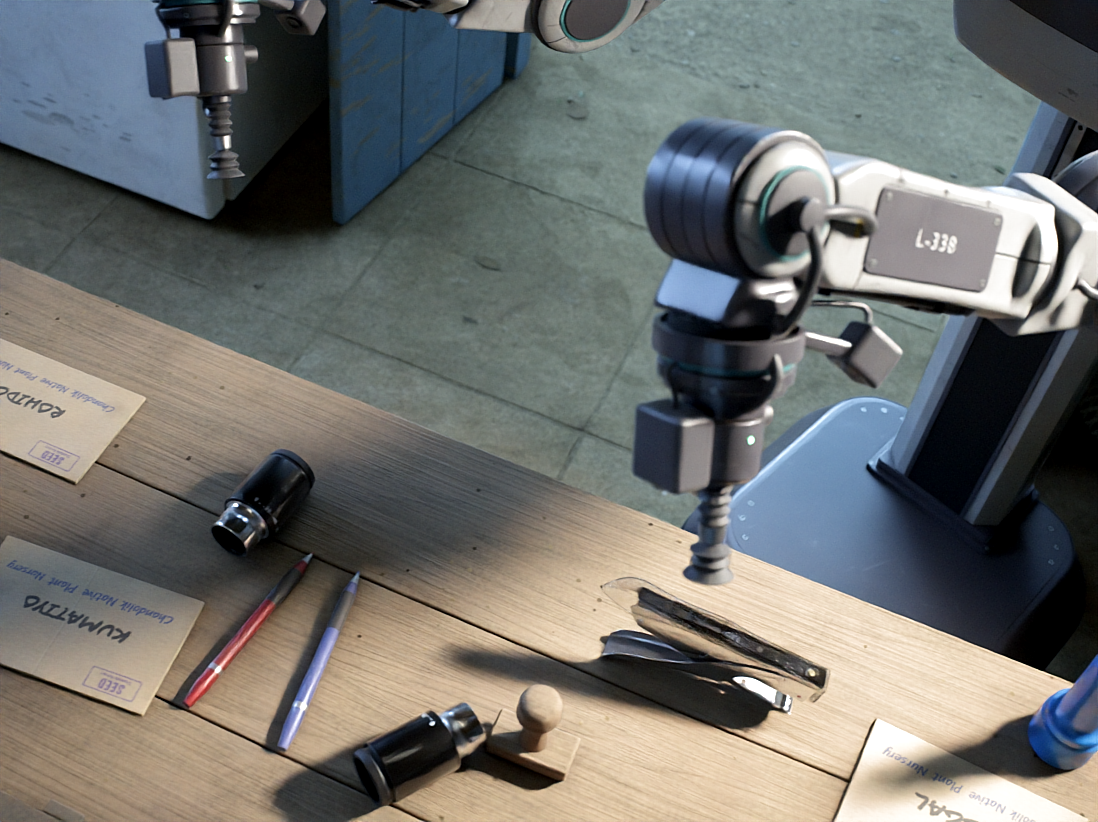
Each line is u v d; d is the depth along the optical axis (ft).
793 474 5.531
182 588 3.042
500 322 7.129
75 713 2.821
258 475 3.105
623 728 2.917
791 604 3.161
